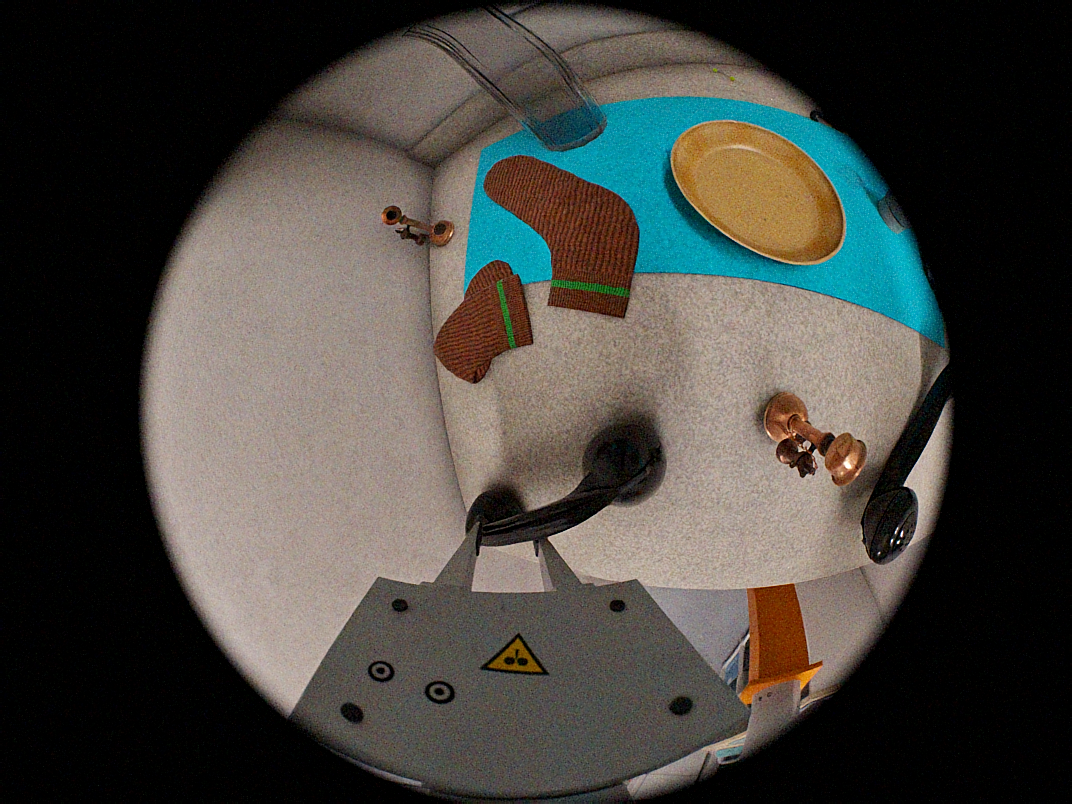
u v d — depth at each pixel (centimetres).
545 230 18.6
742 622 81.8
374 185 18.3
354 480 19.8
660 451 15.3
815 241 7.5
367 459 21.4
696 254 13.7
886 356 5.7
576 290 18.6
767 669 11.4
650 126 11.3
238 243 6.1
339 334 18.9
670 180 12.7
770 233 9.8
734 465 15.2
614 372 19.0
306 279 14.6
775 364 12.5
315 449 16.4
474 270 24.0
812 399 11.1
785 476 12.8
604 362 19.3
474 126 18.6
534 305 21.5
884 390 6.2
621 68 8.1
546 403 22.6
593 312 18.5
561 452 22.7
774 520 13.4
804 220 7.5
